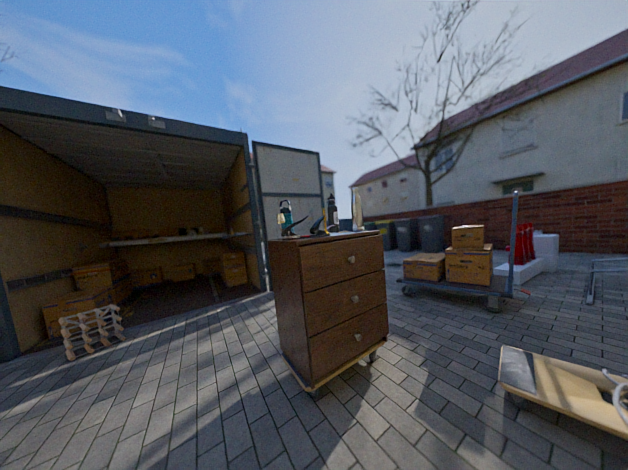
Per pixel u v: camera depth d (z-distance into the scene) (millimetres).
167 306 2586
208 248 4895
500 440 709
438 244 4502
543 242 2495
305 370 906
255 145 2568
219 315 2115
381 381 1024
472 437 727
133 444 822
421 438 740
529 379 816
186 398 1037
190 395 1054
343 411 878
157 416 945
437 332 1413
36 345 1822
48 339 1927
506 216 4016
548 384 788
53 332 1918
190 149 2720
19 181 1944
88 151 2505
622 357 1028
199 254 4787
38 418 1001
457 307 1767
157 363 1367
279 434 805
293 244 833
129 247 4074
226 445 782
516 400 815
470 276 1735
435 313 1696
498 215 4119
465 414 813
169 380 1186
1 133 1830
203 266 4378
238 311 2176
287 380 1094
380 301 1100
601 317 1401
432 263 1906
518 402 807
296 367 1003
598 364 999
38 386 1247
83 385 1215
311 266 832
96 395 1121
